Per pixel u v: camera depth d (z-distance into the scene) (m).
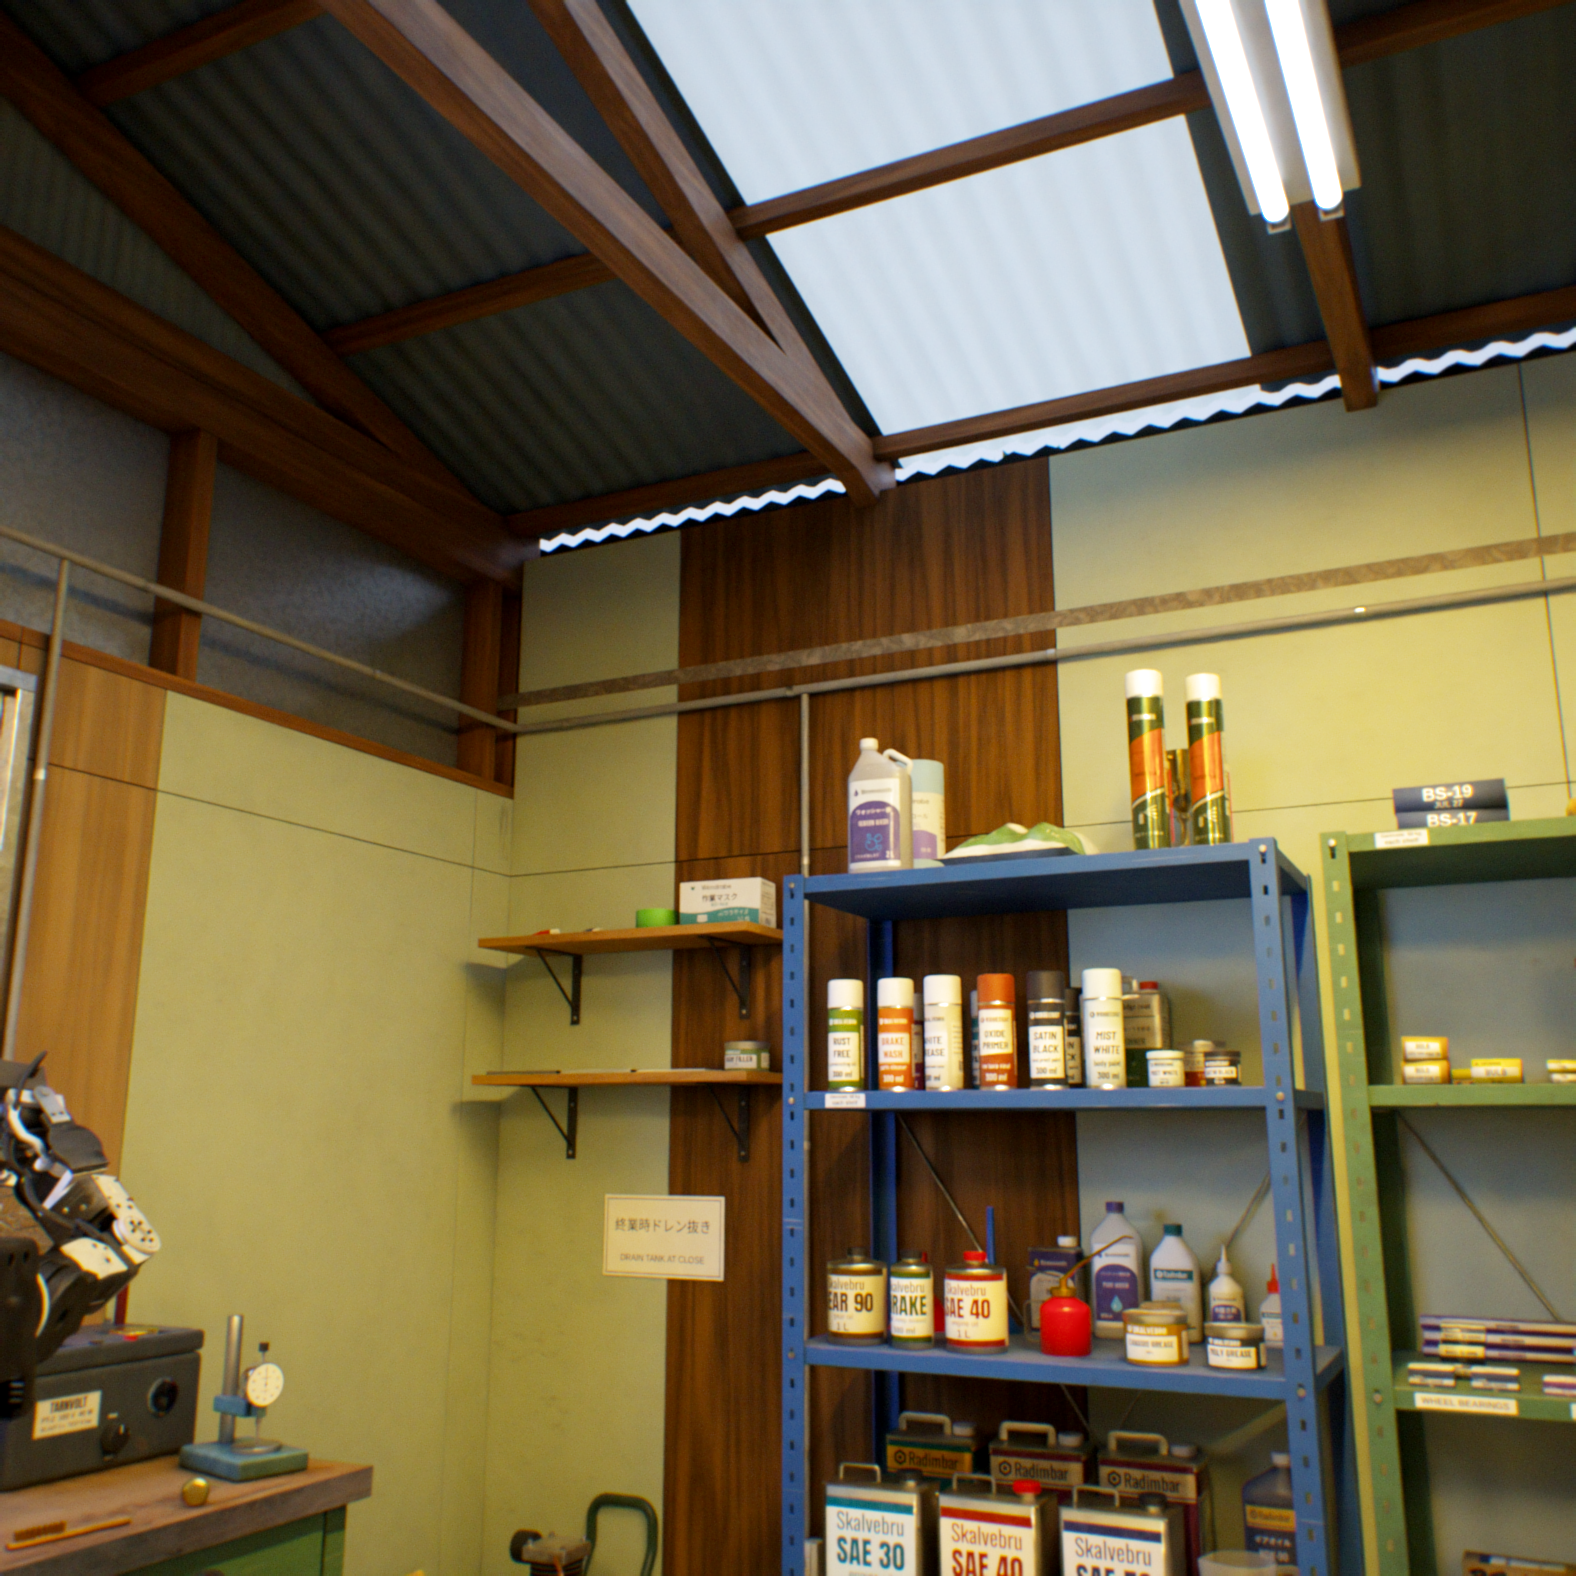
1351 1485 2.560
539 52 2.633
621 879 3.490
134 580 2.686
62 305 2.662
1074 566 3.145
